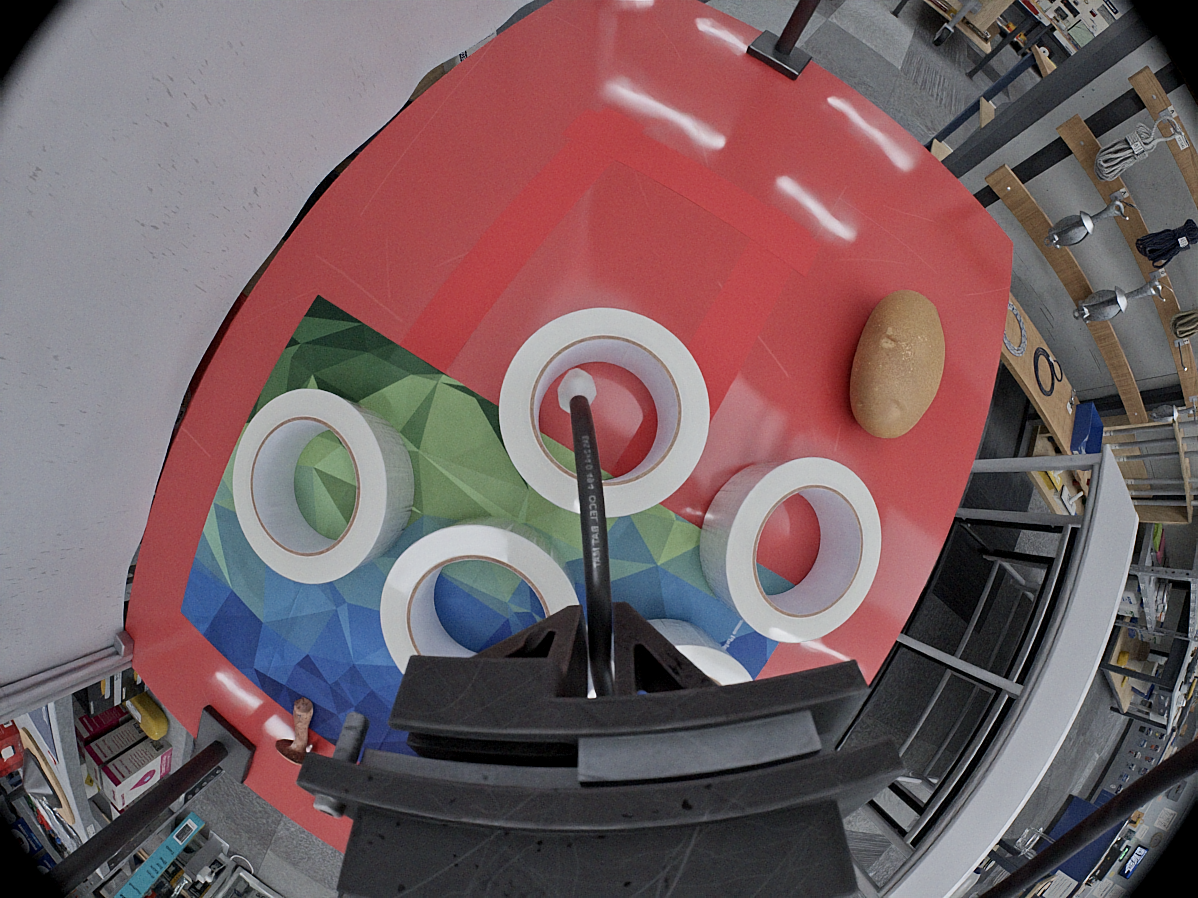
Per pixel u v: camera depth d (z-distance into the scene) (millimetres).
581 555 273
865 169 312
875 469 294
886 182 314
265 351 263
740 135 302
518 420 226
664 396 255
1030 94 456
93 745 369
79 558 167
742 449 285
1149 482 786
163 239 163
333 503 262
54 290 95
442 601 264
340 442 264
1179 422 519
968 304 314
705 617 277
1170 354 496
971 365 309
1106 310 563
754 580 232
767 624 231
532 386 228
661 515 278
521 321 279
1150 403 608
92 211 97
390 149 278
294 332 265
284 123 198
